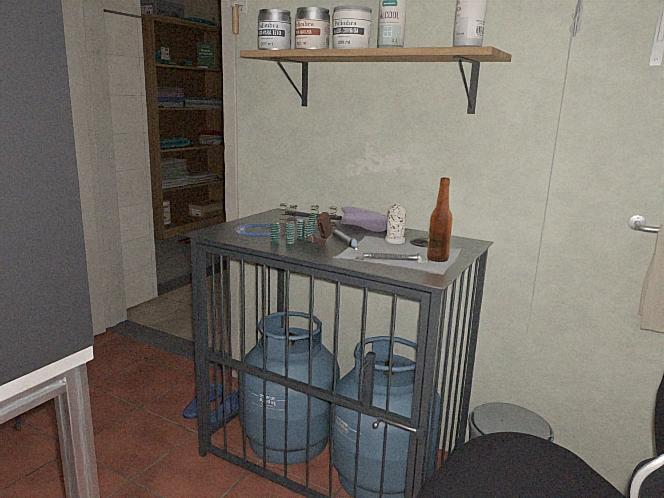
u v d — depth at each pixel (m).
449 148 1.656
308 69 1.840
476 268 1.602
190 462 1.799
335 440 1.641
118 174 2.852
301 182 1.959
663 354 1.484
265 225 1.738
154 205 4.456
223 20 1.958
